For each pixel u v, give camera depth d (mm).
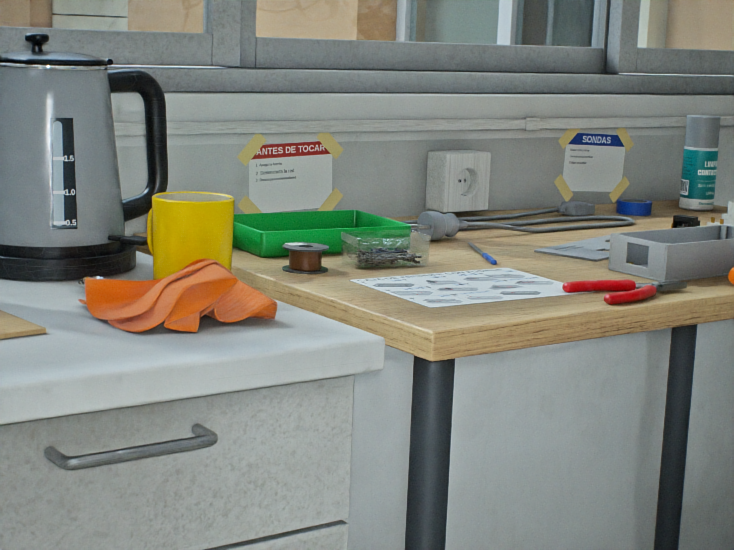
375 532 1985
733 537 2490
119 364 1040
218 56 1757
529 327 1262
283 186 1788
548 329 1277
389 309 1281
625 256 1521
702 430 2384
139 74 1446
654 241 1578
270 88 1799
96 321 1182
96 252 1380
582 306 1331
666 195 2226
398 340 1237
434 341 1198
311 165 1808
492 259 1548
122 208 1428
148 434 1093
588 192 2120
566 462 2196
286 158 1784
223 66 1766
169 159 1685
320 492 1206
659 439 2321
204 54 1745
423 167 1921
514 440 2119
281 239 1537
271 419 1161
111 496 1083
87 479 1068
